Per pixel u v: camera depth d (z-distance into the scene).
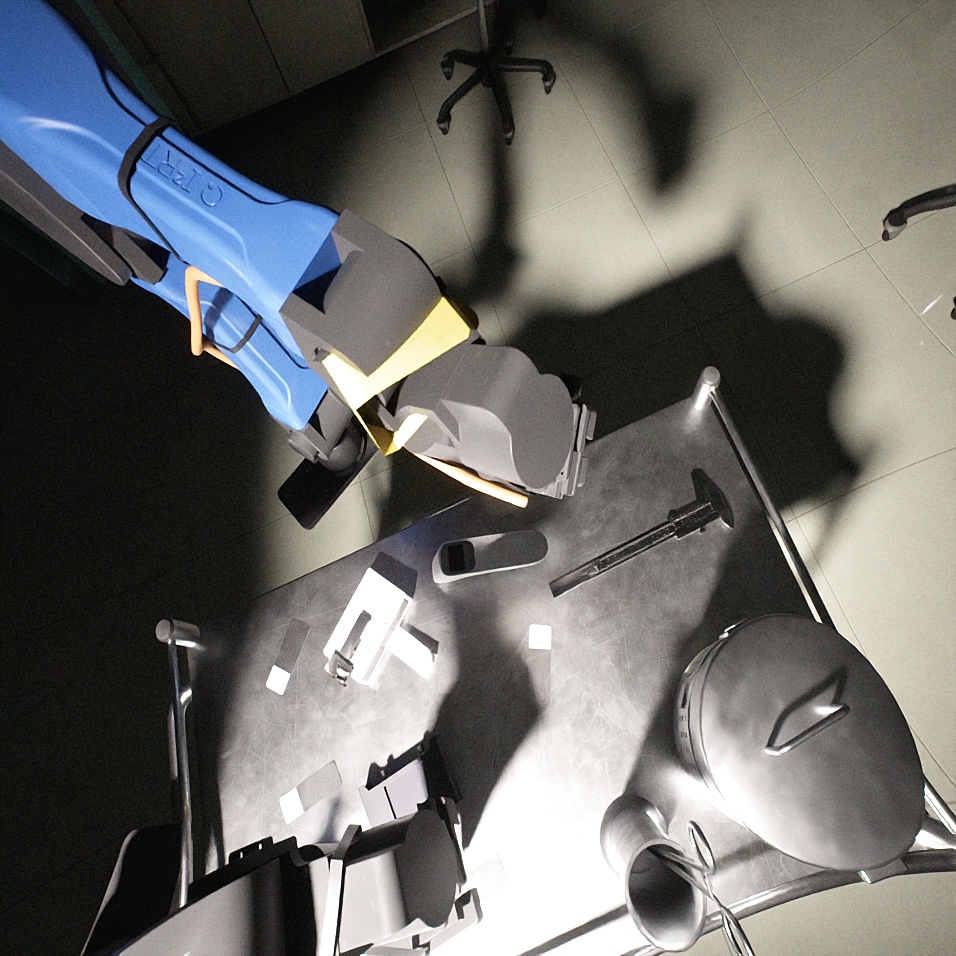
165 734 1.518
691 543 0.630
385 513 1.633
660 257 1.780
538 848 0.556
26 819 1.507
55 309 2.067
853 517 1.445
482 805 0.575
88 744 1.541
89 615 1.663
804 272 1.692
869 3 1.953
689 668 0.565
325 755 0.612
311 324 0.278
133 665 1.594
